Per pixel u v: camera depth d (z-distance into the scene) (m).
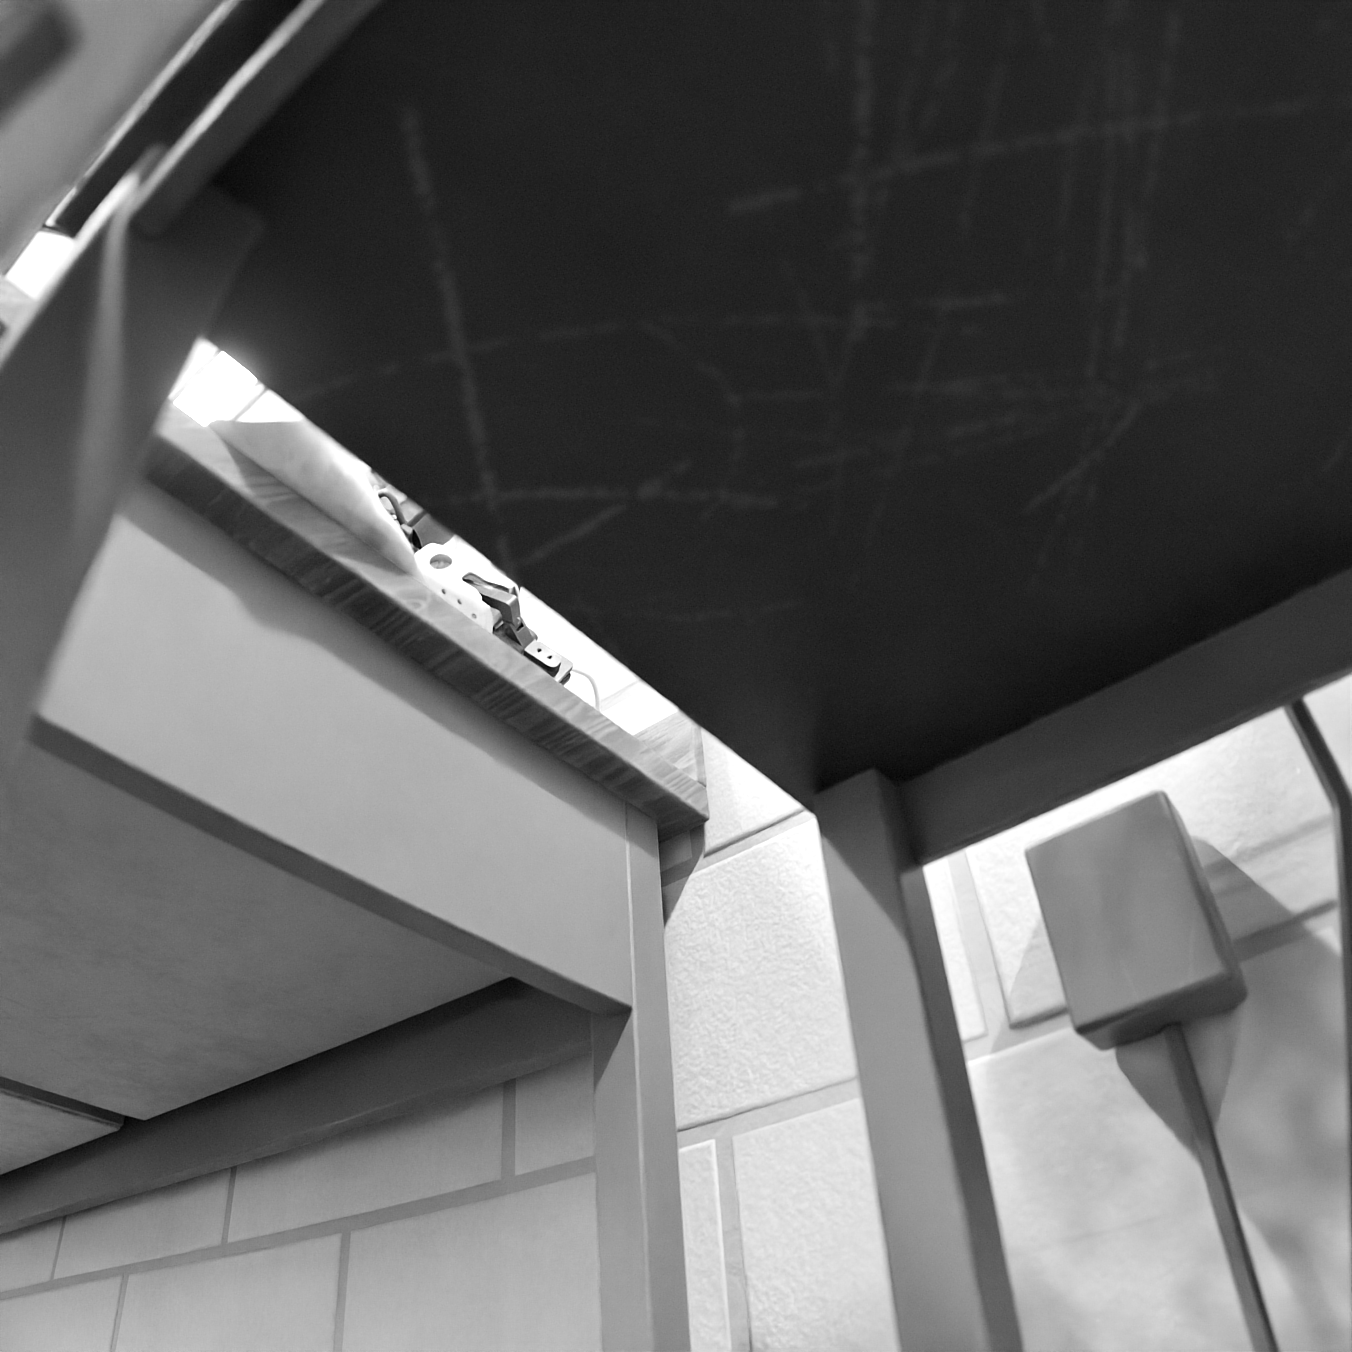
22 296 0.475
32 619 0.184
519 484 0.390
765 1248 0.623
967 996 0.627
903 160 0.301
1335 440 0.390
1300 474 0.403
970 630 0.467
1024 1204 0.540
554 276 0.326
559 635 1.104
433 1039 0.825
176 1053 0.846
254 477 0.567
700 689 0.488
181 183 0.245
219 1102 0.980
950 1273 0.388
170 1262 1.007
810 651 0.472
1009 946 0.624
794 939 0.731
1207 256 0.327
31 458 0.198
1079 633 0.473
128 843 0.593
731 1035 0.723
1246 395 0.372
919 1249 0.401
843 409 0.372
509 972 0.637
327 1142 0.939
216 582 0.551
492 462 0.382
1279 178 0.304
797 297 0.337
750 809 0.816
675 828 0.834
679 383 0.360
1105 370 0.363
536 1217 0.746
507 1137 0.806
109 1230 1.110
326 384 0.350
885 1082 0.450
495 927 0.616
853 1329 0.561
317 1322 0.829
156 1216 1.062
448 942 0.602
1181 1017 0.519
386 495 0.961
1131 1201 0.505
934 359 0.357
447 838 0.616
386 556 0.640
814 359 0.356
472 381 0.354
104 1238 1.109
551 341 0.344
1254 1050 0.504
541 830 0.695
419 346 0.342
